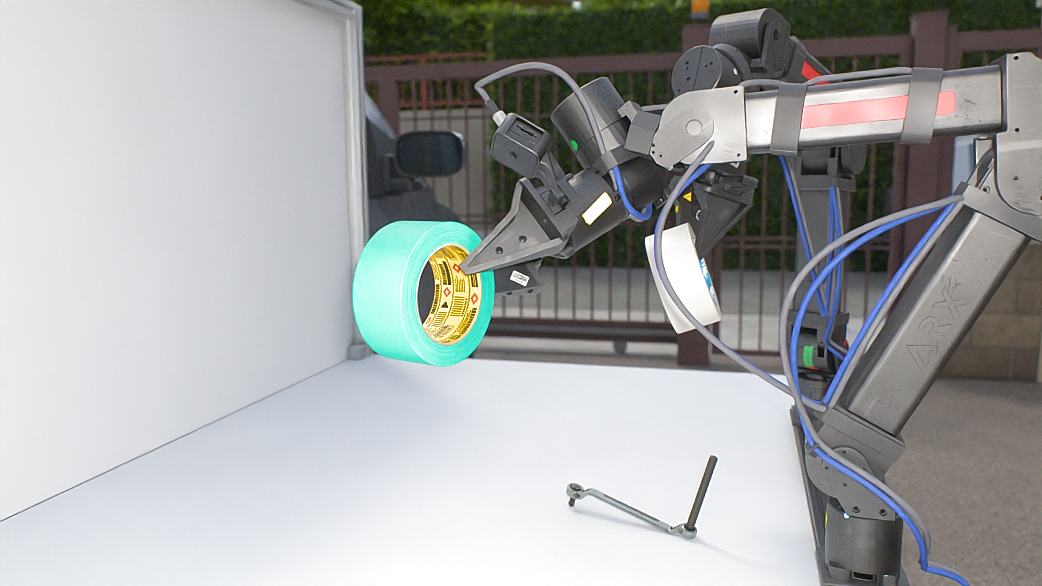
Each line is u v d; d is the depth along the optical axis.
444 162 2.286
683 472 1.017
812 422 0.725
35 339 0.929
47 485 0.950
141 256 1.089
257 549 0.817
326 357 1.583
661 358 4.904
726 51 0.874
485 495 0.950
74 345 0.983
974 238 0.624
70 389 0.979
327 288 1.579
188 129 1.174
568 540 0.830
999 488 2.840
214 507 0.923
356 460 1.072
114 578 0.760
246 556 0.802
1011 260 0.619
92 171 1.003
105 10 1.017
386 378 1.508
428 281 2.641
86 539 0.844
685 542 0.823
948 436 3.404
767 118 0.660
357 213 1.660
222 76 1.246
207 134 1.215
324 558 0.796
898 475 2.971
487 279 0.673
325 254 1.568
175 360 1.160
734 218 0.898
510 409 1.299
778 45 0.911
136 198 1.077
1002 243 0.619
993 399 3.950
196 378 1.206
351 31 1.603
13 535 0.855
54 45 0.943
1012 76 0.588
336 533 0.852
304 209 1.489
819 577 0.749
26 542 0.838
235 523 0.879
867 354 0.691
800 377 1.141
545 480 0.994
